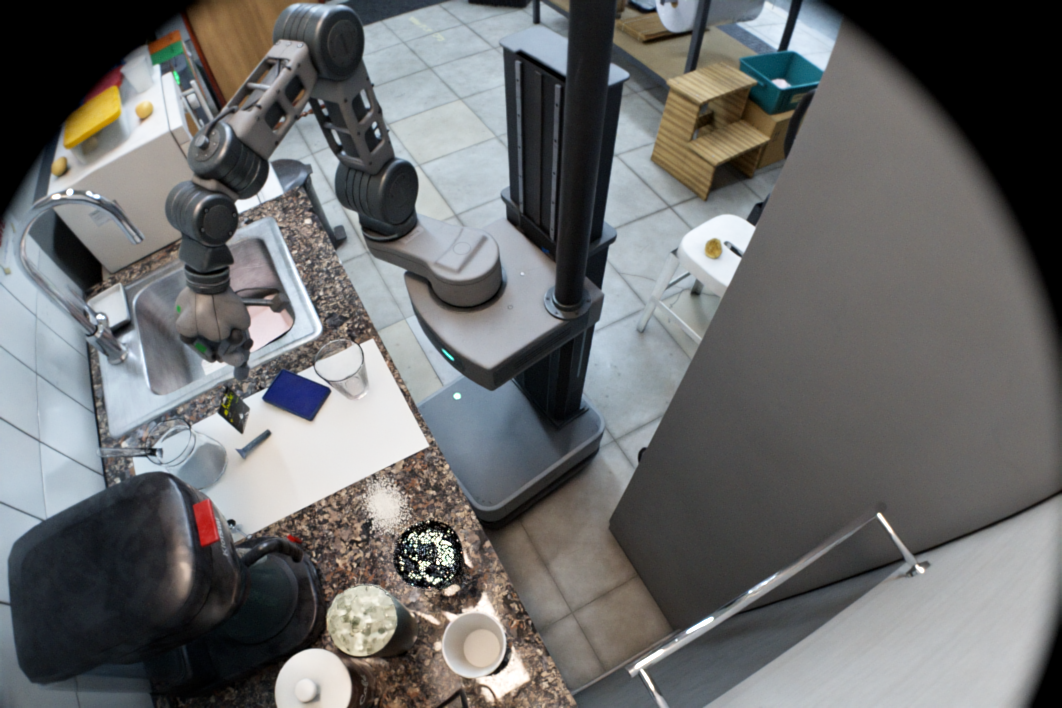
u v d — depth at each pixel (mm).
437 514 785
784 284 539
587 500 1708
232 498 809
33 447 674
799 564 471
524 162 859
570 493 1720
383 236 906
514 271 962
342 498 802
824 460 611
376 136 761
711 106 2226
